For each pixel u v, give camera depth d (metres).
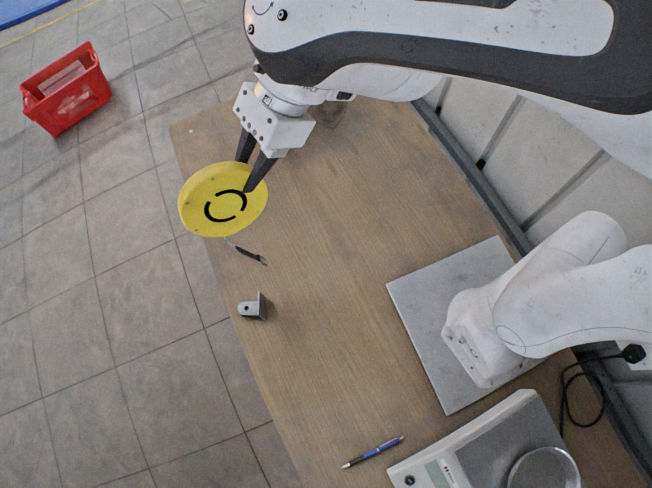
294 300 0.772
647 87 0.103
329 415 0.676
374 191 0.874
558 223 0.758
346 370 0.711
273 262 0.807
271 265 0.805
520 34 0.123
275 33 0.188
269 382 0.704
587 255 0.385
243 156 0.445
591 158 0.594
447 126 1.035
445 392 0.678
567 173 0.672
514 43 0.126
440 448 0.586
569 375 0.683
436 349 0.714
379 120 0.964
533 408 0.582
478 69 0.140
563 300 0.349
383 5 0.152
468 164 0.984
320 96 0.350
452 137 1.023
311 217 0.850
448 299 0.755
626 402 0.695
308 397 0.691
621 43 0.102
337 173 0.897
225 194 0.449
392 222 0.840
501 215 0.919
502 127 0.824
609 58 0.106
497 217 0.940
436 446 0.607
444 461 0.572
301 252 0.816
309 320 0.754
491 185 0.956
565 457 0.514
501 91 0.754
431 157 0.912
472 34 0.134
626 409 0.700
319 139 0.941
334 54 0.180
